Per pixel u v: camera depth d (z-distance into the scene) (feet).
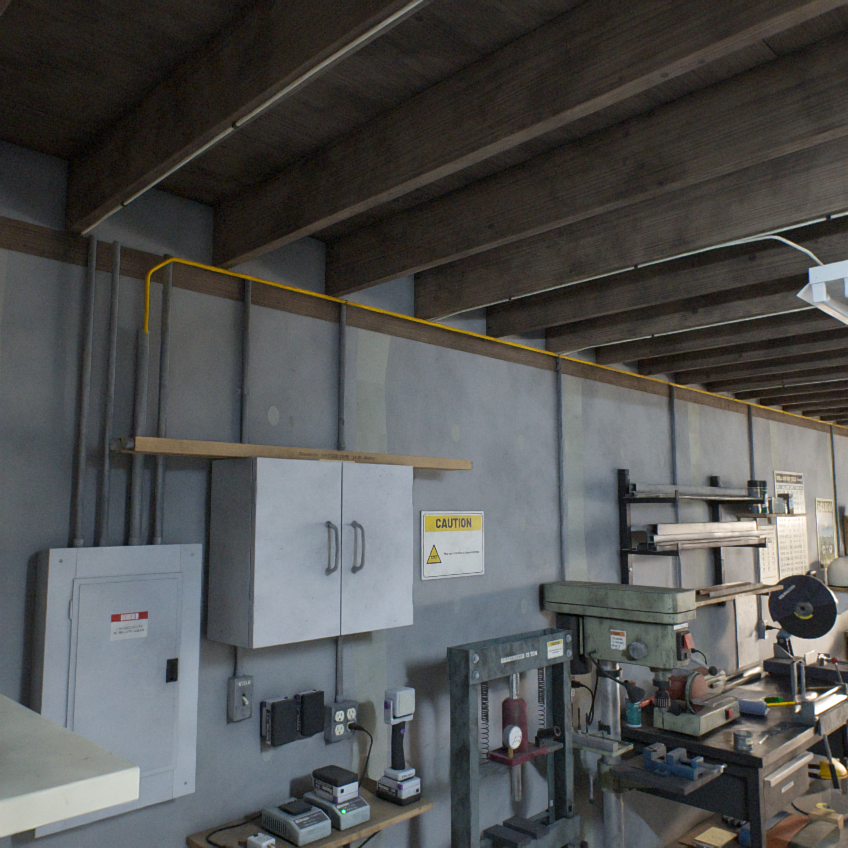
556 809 8.636
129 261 6.470
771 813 9.732
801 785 10.537
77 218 5.919
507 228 6.272
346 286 7.738
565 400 11.067
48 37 4.573
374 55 4.764
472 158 4.862
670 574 12.920
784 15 3.468
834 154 5.761
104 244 6.327
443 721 8.731
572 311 8.939
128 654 5.859
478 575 9.376
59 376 5.989
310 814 6.423
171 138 4.847
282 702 6.927
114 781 1.409
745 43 3.675
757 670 14.570
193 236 6.939
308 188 6.037
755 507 14.699
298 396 7.638
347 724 7.571
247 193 6.698
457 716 7.509
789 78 4.733
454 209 6.726
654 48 3.922
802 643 17.093
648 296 8.250
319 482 6.723
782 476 16.999
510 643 7.905
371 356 8.392
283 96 4.127
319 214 5.903
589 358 11.634
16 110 5.401
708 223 6.432
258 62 4.153
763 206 6.113
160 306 6.650
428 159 5.070
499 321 9.724
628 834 11.320
